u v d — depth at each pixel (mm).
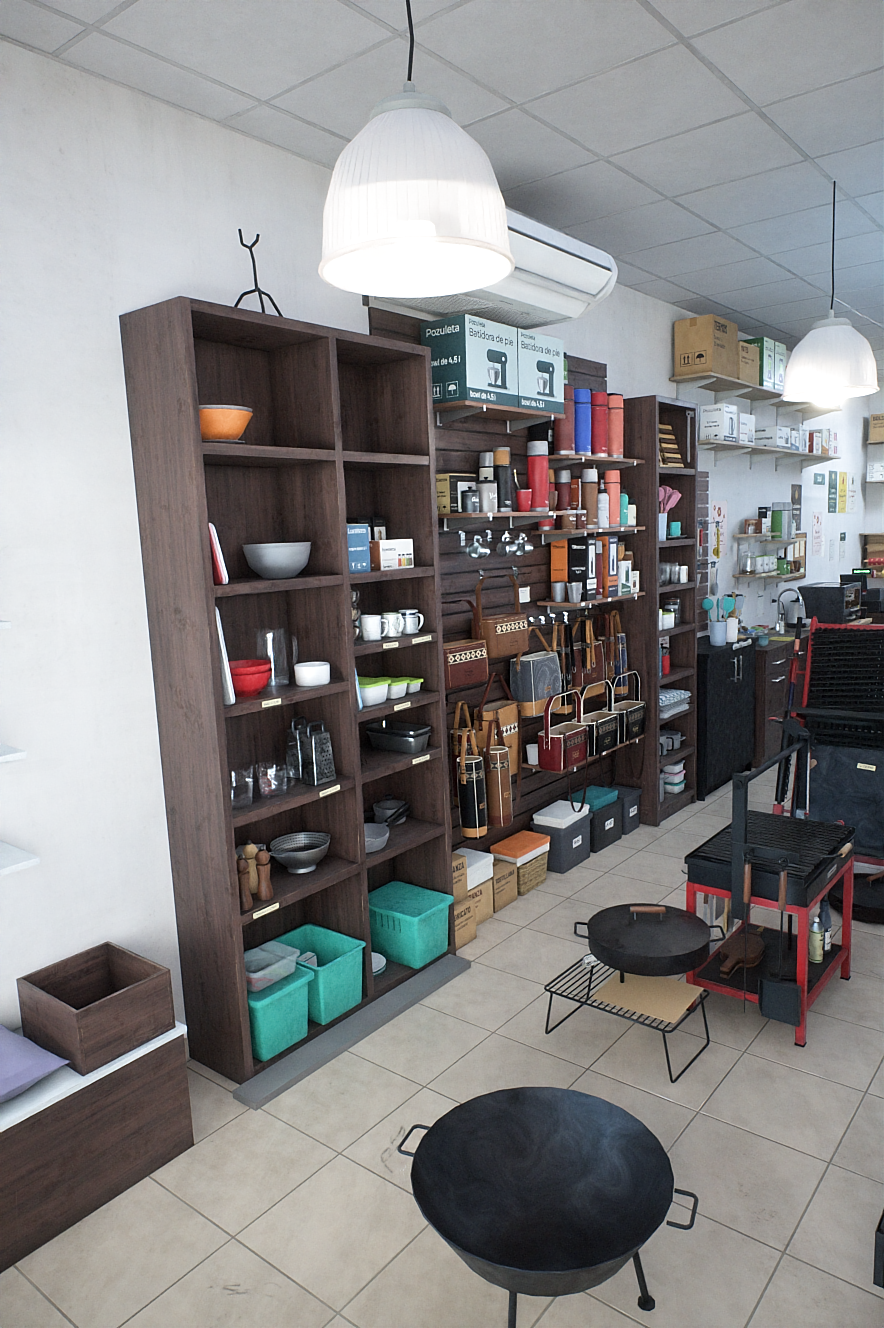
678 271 5119
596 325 5149
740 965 3452
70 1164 2444
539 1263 1998
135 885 3024
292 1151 2724
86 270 2744
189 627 2849
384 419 3684
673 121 3194
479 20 2509
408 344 3425
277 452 2961
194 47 2589
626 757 5547
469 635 4367
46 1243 2405
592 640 4843
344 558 3235
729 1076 3004
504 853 4516
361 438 3709
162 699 3004
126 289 2851
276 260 3312
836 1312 2099
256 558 3101
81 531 2788
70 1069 2507
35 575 2684
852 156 3572
